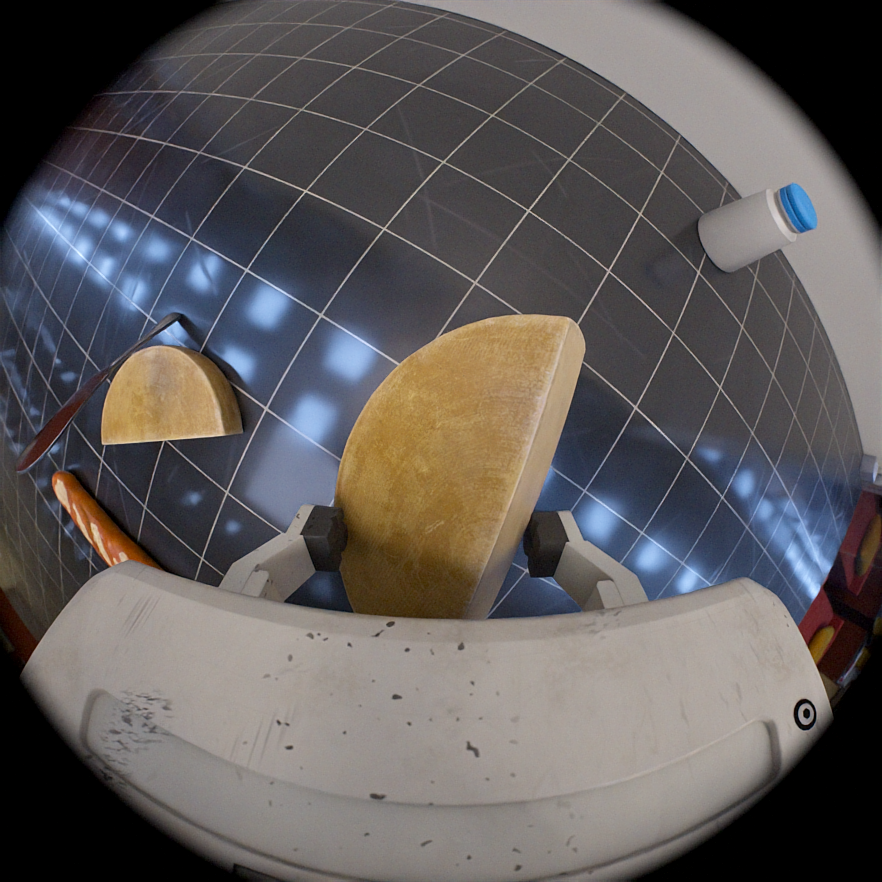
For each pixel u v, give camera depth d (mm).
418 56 163
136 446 196
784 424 222
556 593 225
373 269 191
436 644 54
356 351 197
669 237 195
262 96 161
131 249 173
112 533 186
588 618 58
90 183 151
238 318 190
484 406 87
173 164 164
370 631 56
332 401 201
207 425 172
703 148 175
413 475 98
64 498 176
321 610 61
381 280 193
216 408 172
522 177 186
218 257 183
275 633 53
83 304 174
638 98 171
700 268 199
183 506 204
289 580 89
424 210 187
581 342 90
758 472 226
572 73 169
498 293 197
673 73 117
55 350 176
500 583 106
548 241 193
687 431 215
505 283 196
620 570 77
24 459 60
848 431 235
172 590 57
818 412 225
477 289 196
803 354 214
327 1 134
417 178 184
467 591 86
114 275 175
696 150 182
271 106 164
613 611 59
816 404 223
